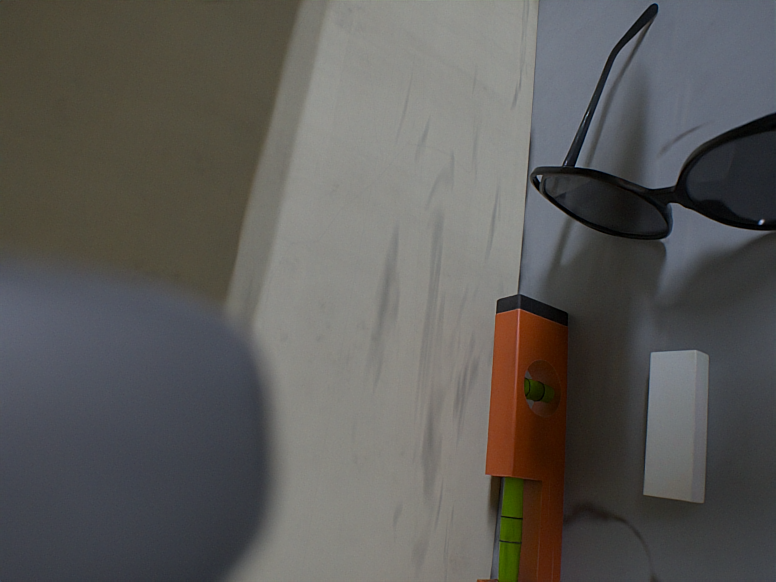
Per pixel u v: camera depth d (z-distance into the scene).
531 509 0.270
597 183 0.243
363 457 0.271
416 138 0.324
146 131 0.237
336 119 0.294
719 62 0.272
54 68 0.219
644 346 0.266
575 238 0.321
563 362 0.298
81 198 0.218
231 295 0.247
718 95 0.268
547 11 0.404
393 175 0.310
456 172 0.338
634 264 0.283
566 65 0.370
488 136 0.360
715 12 0.282
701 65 0.281
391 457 0.280
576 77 0.358
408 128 0.322
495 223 0.350
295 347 0.260
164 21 0.249
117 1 0.237
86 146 0.222
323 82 0.293
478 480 0.309
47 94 0.216
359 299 0.284
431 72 0.340
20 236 0.203
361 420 0.274
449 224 0.328
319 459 0.258
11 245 0.201
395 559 0.271
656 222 0.253
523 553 0.266
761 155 0.188
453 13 0.361
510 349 0.283
